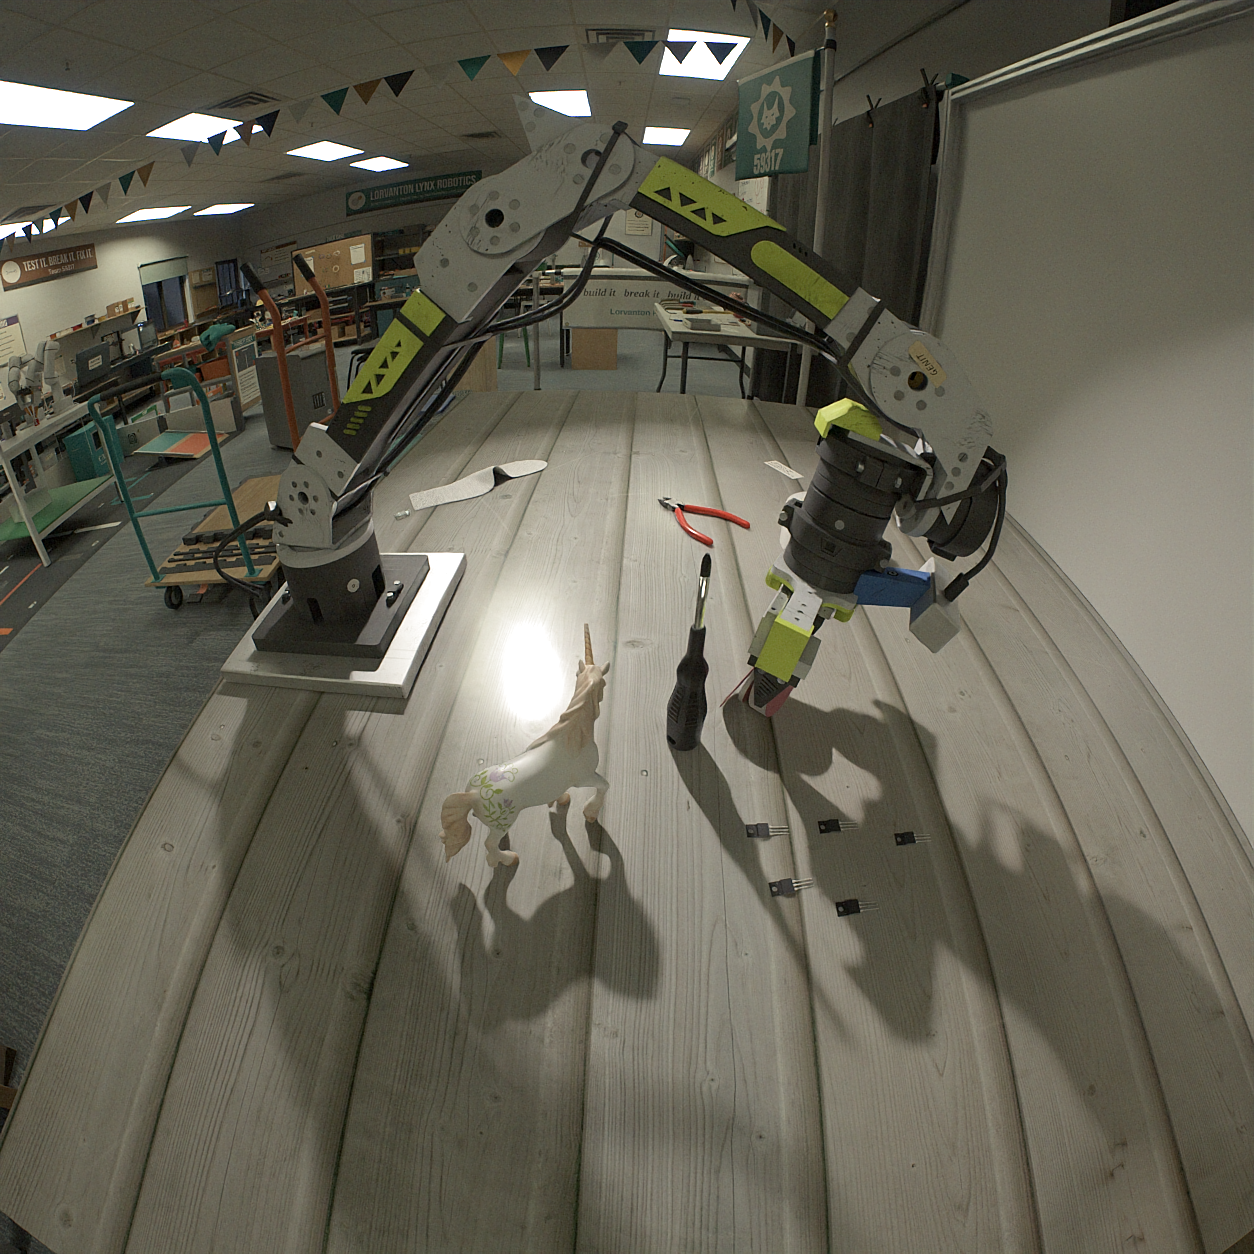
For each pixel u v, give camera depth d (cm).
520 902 30.8
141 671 144.5
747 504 72.3
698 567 59.6
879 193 134.8
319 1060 21.2
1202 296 31.0
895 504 34.5
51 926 71.8
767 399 308.2
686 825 35.7
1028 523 74.4
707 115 424.1
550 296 861.8
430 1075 21.9
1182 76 19.7
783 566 36.3
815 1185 17.5
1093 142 37.4
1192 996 20.5
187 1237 10.5
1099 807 35.1
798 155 106.3
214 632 162.6
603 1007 26.0
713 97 357.6
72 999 18.3
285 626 44.7
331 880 30.3
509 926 29.5
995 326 75.7
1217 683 36.6
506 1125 20.2
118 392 106.8
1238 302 26.4
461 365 37.1
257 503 195.6
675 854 34.0
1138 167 32.2
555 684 45.4
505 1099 21.4
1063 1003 23.3
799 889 32.0
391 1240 14.0
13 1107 11.1
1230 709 34.5
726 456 85.8
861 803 37.0
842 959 28.1
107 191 208.3
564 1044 24.2
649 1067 23.4
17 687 129.3
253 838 31.6
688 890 32.0
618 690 45.1
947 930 28.8
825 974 27.4
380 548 61.2
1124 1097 17.0
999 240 67.5
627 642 49.7
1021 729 42.4
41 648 148.3
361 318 845.9
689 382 417.2
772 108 104.8
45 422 192.2
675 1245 15.4
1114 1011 21.8
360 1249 13.2
